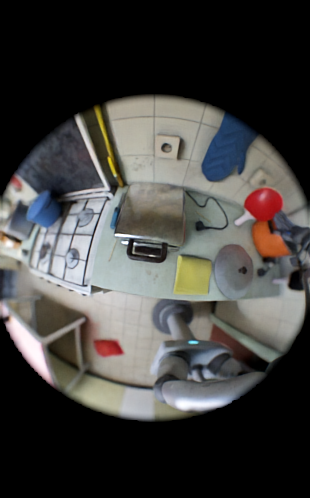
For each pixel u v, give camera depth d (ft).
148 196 0.959
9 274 3.750
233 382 0.245
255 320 1.539
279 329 0.834
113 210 1.350
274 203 0.607
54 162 0.614
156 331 3.557
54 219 1.253
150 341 3.456
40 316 3.383
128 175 1.256
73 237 1.277
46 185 0.929
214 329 3.523
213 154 0.643
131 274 1.176
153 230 0.880
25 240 1.279
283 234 0.590
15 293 3.487
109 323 3.587
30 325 3.134
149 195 0.962
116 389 2.230
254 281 1.152
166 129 0.552
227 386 0.243
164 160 0.963
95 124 0.427
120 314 3.685
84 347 3.241
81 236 1.383
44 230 1.425
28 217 0.853
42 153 0.418
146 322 3.636
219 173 0.843
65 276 1.255
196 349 1.150
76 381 1.727
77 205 1.515
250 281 1.097
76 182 1.046
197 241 1.262
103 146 0.732
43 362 0.968
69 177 0.925
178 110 0.331
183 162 0.947
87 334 3.416
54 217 1.232
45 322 3.338
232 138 0.393
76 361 2.973
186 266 1.121
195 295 1.130
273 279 1.131
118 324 3.592
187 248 1.242
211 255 1.227
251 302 1.857
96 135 0.564
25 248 1.239
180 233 0.877
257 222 1.188
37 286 3.750
